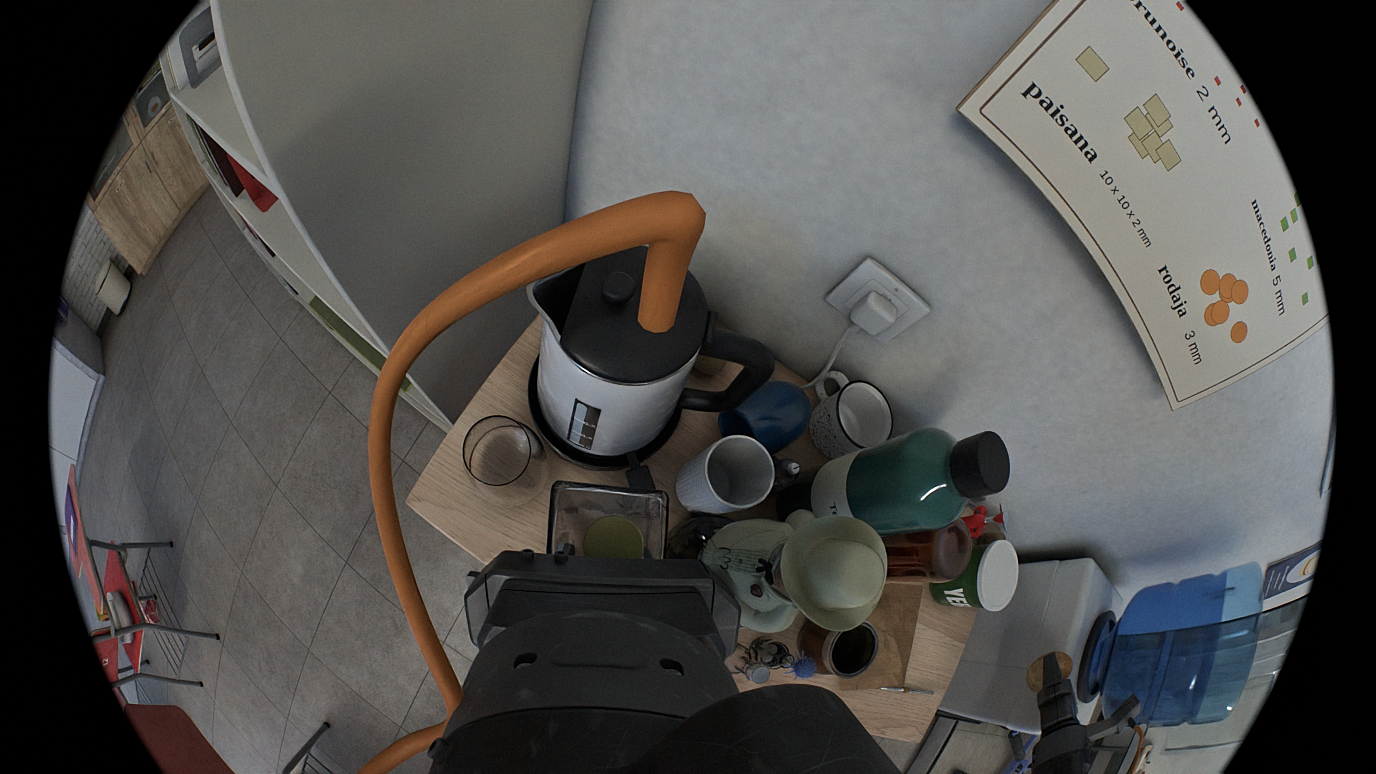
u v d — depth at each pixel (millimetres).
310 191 152
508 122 293
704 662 100
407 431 1136
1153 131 86
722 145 346
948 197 274
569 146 418
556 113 345
